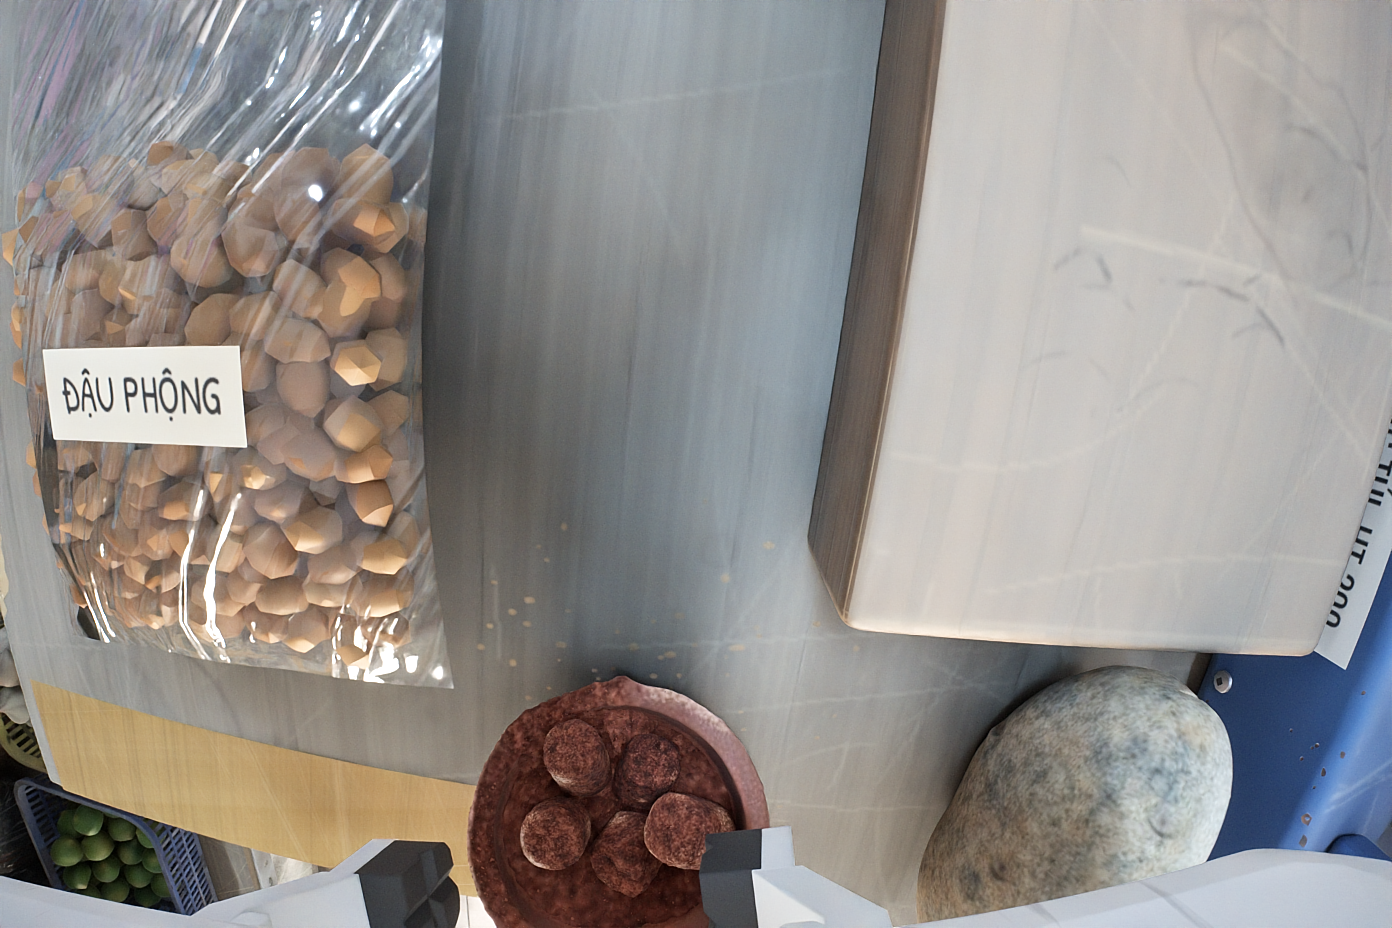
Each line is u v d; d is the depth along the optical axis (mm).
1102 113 85
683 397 137
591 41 118
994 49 83
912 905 177
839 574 110
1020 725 142
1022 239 90
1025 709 145
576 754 131
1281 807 117
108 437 102
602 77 120
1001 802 133
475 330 133
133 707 157
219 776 162
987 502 100
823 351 135
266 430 106
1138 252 90
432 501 142
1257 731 129
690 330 134
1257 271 91
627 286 131
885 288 101
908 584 104
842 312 133
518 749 136
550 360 135
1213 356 94
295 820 166
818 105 122
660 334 134
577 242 129
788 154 125
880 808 166
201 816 167
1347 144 85
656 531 145
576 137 123
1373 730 102
